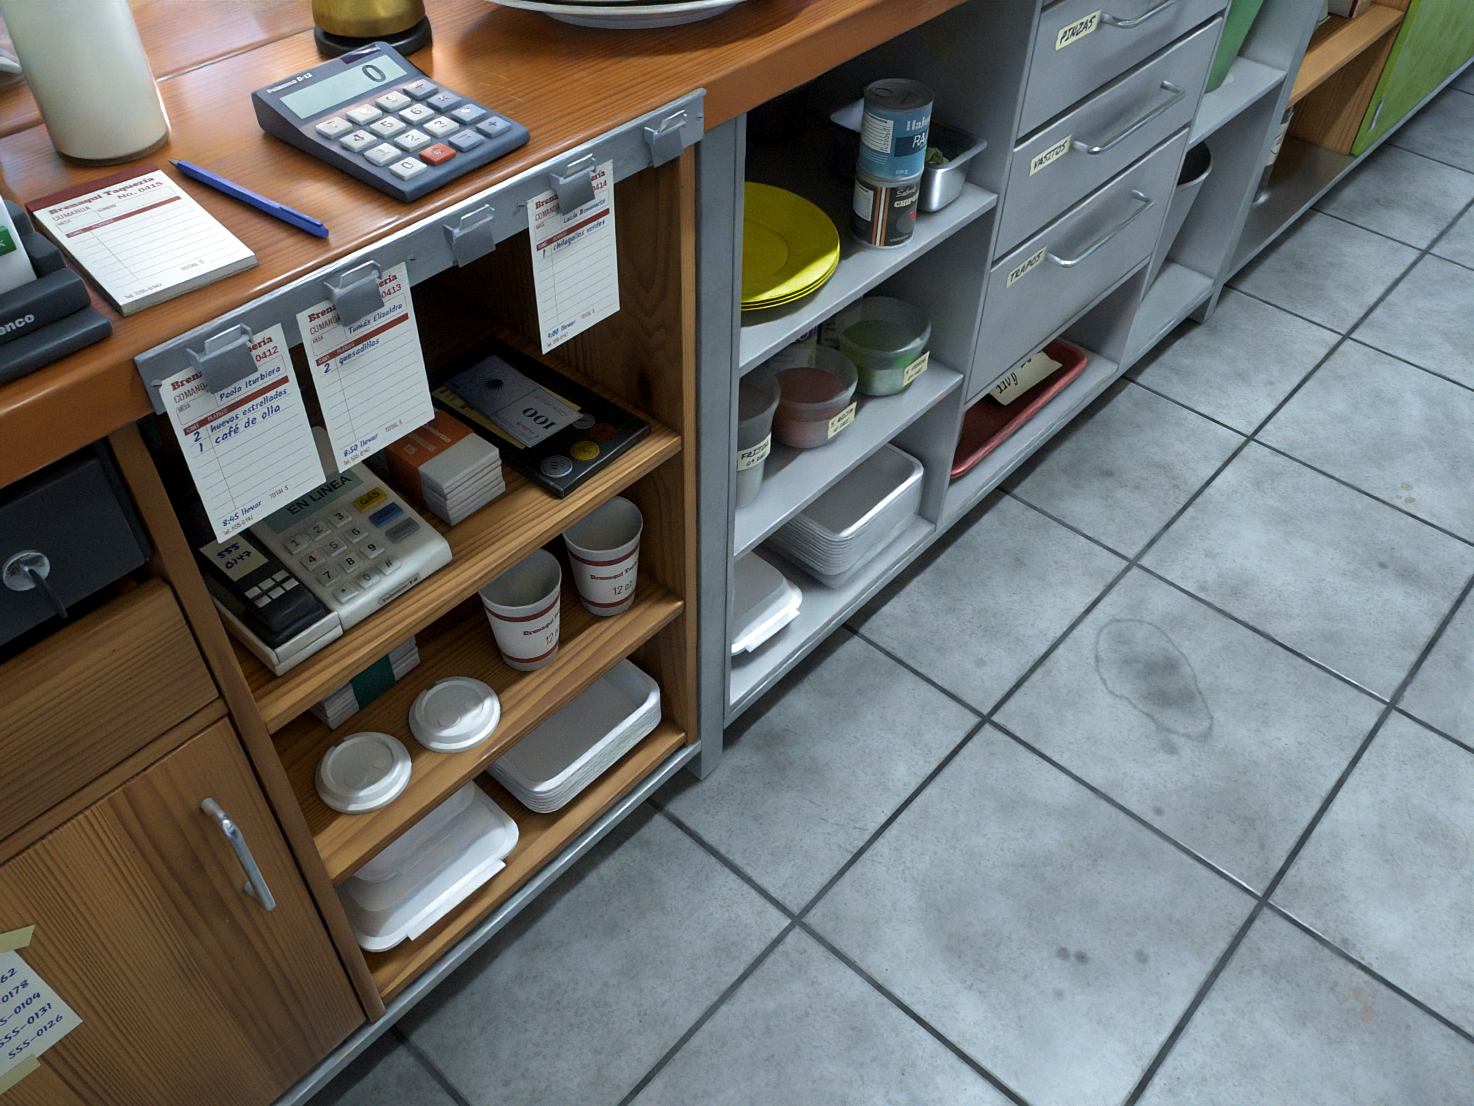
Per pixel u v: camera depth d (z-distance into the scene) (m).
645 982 1.404
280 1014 1.125
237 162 0.794
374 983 1.224
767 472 1.439
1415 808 1.589
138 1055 0.998
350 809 1.121
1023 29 1.266
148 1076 1.022
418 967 1.275
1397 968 1.436
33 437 0.638
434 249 0.774
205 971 1.010
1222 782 1.611
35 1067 0.911
